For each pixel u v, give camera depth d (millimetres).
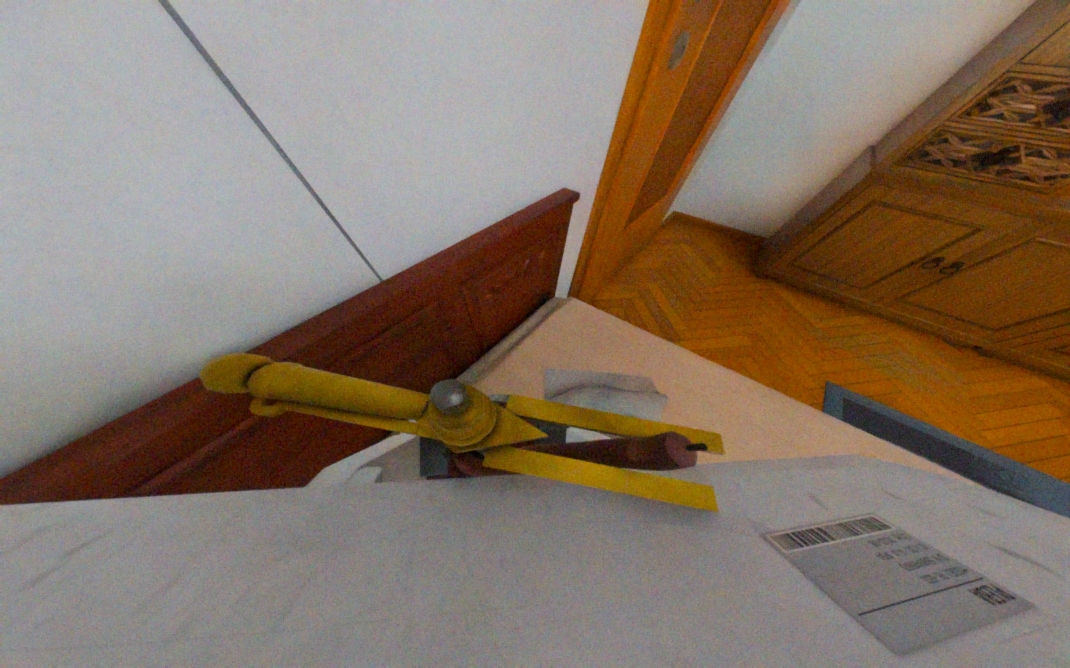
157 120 135
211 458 219
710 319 1224
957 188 851
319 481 60
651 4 358
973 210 869
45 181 123
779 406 460
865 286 1180
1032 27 691
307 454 315
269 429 249
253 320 226
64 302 147
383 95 200
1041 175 801
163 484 197
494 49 242
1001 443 909
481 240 332
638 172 675
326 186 207
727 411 449
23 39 103
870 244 1069
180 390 193
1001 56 726
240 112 154
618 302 1268
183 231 165
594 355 510
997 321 1033
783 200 1437
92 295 153
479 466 80
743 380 493
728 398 465
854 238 1082
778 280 1390
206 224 170
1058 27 648
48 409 167
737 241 1671
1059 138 747
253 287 211
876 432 907
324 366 254
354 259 262
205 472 225
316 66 165
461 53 223
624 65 403
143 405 185
